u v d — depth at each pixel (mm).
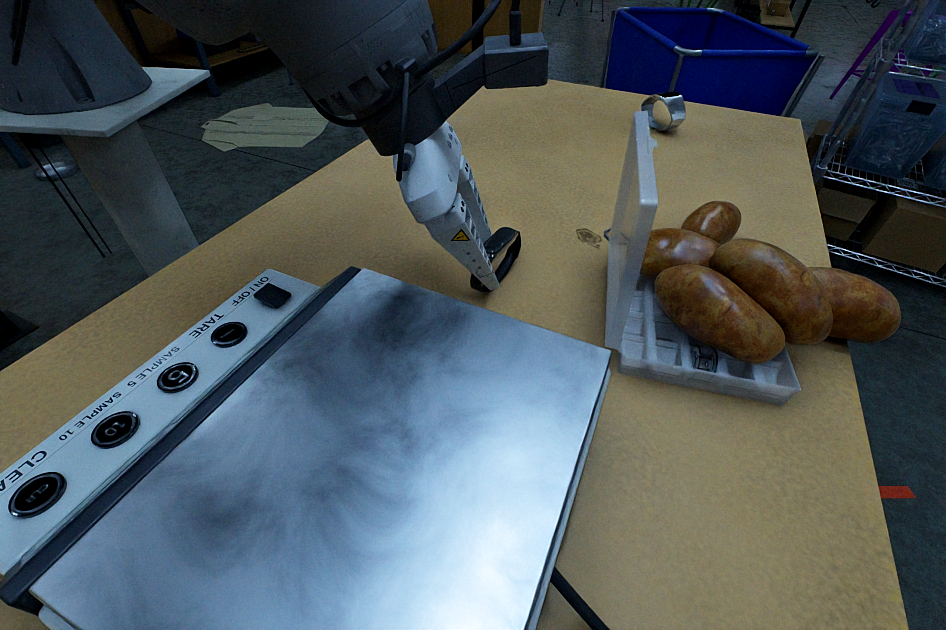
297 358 264
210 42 252
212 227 2104
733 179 632
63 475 256
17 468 258
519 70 287
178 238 1023
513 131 740
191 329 342
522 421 236
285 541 190
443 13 4234
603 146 704
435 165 310
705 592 257
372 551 188
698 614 249
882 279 1924
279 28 251
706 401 354
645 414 344
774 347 335
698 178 632
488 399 245
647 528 282
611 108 829
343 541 191
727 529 283
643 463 314
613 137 731
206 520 196
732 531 282
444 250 494
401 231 519
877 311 367
